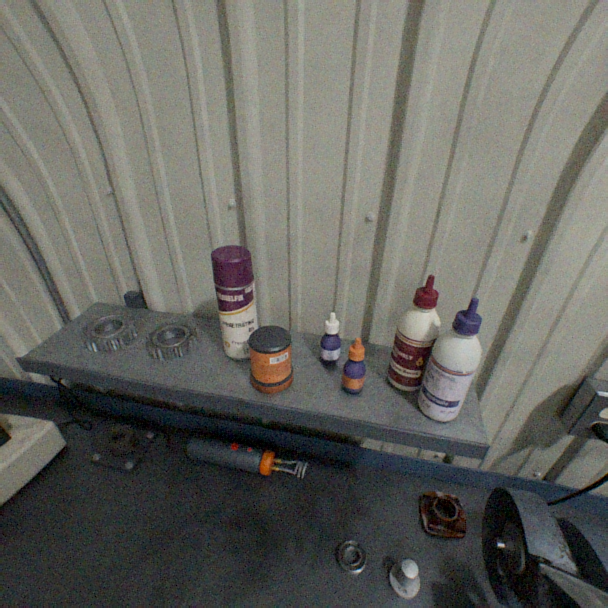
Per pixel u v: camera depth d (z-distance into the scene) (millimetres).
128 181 631
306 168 563
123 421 991
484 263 591
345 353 657
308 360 636
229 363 623
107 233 710
